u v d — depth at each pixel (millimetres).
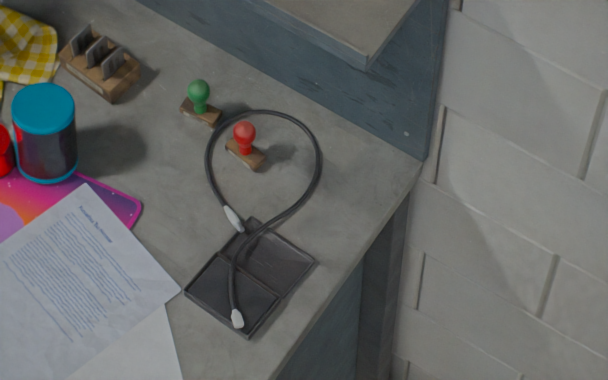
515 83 1882
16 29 2199
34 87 2027
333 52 1669
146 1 2222
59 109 2008
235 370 1955
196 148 2119
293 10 1686
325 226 2060
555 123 1898
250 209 2072
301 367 2320
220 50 2200
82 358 1958
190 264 2030
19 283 2007
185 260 2033
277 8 1669
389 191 2087
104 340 1971
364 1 1693
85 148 2117
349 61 1664
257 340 1976
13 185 2081
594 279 2128
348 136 2130
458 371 2629
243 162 2096
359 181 2095
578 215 2027
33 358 1954
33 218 2056
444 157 2116
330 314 2315
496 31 1829
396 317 2609
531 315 2320
